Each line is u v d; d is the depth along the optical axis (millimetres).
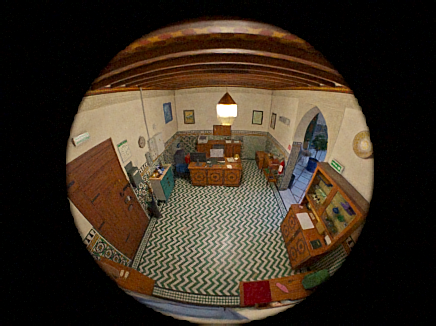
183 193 3896
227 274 1953
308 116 2404
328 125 1668
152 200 2892
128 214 2173
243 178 4538
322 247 1452
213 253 2336
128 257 1912
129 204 2240
